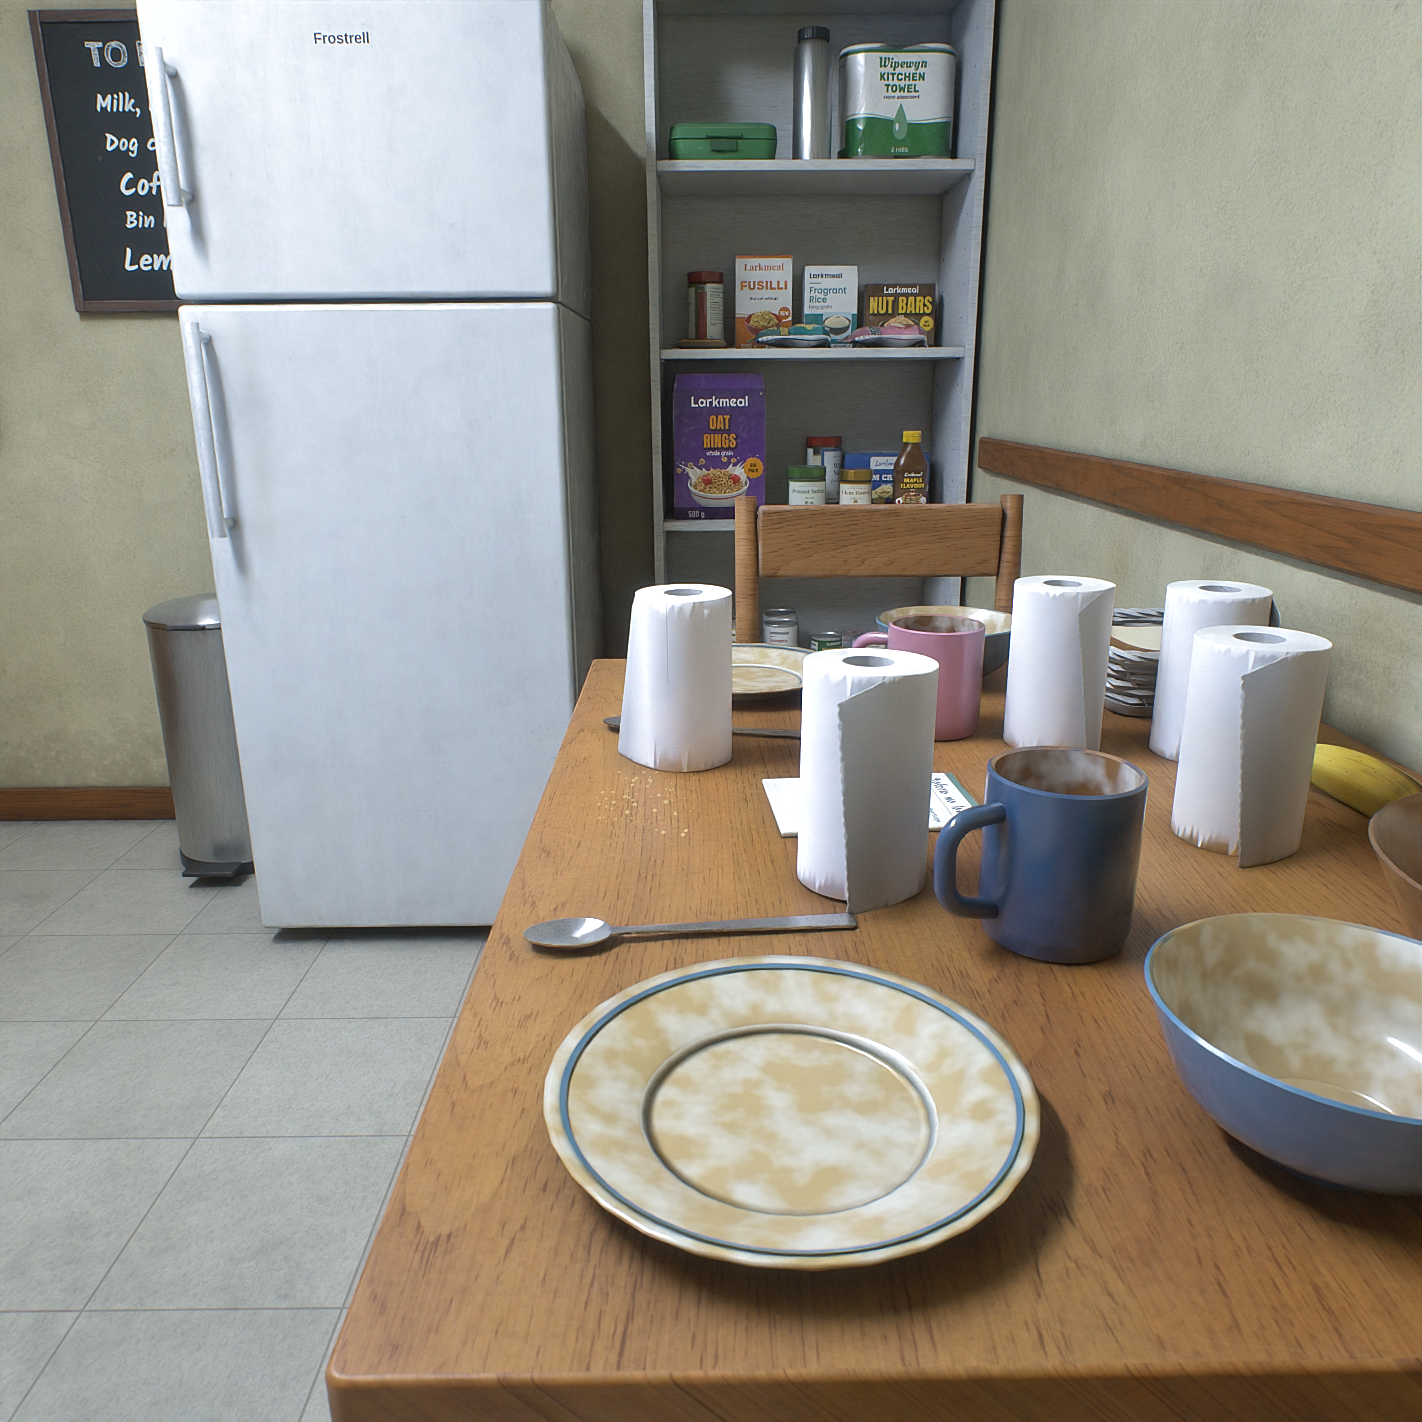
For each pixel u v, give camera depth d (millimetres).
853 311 2281
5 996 1917
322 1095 1643
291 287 1739
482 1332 347
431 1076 1687
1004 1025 512
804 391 2416
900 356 2134
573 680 1941
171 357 2402
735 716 994
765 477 2469
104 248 2320
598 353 2409
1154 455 1330
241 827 2364
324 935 2126
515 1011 526
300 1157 1510
